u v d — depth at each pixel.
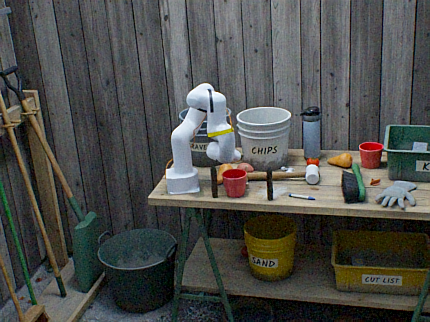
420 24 2.852
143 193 3.579
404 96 2.996
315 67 3.049
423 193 2.622
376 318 3.148
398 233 3.022
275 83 3.129
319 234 3.398
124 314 3.331
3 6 3.325
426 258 2.893
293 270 3.059
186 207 2.750
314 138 2.961
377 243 3.060
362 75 3.008
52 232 3.727
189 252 3.658
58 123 3.538
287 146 2.962
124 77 3.326
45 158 3.533
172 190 2.783
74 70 3.383
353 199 2.590
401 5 2.840
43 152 3.521
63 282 3.617
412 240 3.015
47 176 3.578
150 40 3.208
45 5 3.277
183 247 2.869
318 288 2.907
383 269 2.769
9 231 3.452
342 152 3.088
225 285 2.982
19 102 3.329
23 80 3.487
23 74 3.472
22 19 3.343
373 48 2.945
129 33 3.222
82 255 3.438
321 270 3.042
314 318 3.167
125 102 3.382
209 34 3.117
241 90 3.189
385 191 2.615
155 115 3.367
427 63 2.910
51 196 3.626
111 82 3.355
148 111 3.369
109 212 3.688
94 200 3.682
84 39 3.304
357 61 2.988
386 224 3.276
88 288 3.510
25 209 3.599
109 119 3.446
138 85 3.324
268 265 2.938
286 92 3.134
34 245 3.707
